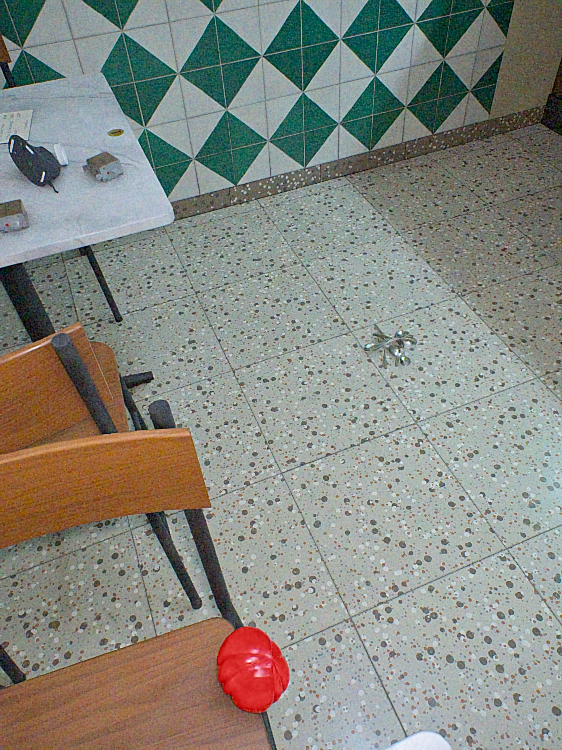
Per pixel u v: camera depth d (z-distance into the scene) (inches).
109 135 48.72
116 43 72.85
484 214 89.08
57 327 76.93
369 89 89.81
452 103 97.20
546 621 49.27
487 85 97.47
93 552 55.43
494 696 45.78
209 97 81.46
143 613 51.36
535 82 100.80
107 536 56.45
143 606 51.77
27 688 31.36
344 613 50.46
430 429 62.90
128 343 74.22
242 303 78.29
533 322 73.00
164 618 50.98
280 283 80.69
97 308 79.08
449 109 97.77
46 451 23.14
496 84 98.04
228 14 75.39
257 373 69.65
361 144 95.85
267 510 57.41
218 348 72.81
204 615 50.96
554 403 64.41
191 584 48.92
